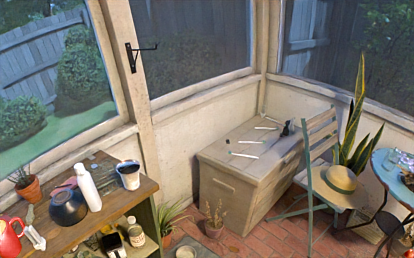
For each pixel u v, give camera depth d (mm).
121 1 601
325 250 1244
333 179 936
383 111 772
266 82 1351
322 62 1982
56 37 3043
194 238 1540
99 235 1180
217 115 1330
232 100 1319
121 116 1006
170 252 1528
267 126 1346
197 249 1493
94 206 715
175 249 1533
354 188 889
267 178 1102
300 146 1291
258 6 905
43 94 3629
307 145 888
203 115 1262
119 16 642
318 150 921
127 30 697
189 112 1177
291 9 1173
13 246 670
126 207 736
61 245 686
